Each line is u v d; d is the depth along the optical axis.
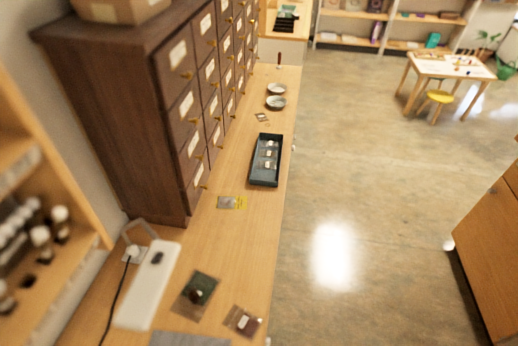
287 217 2.103
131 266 0.837
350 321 1.597
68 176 0.467
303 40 2.218
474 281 1.610
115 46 0.510
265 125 1.363
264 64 1.846
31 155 0.401
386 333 1.557
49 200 0.508
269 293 0.793
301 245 1.939
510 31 4.047
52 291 0.474
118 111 0.623
